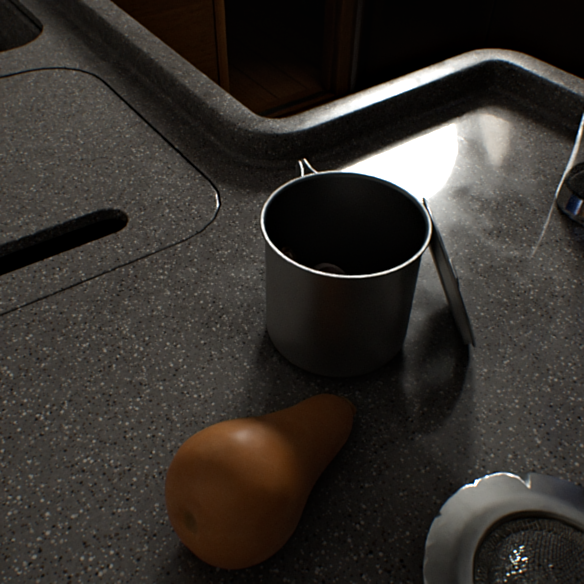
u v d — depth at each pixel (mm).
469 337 402
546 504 324
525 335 451
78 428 392
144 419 397
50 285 478
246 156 593
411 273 376
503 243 520
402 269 364
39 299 469
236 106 606
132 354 432
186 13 1349
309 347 399
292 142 579
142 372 422
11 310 460
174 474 314
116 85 689
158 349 435
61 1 813
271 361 430
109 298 468
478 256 508
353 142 619
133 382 416
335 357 400
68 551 341
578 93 630
